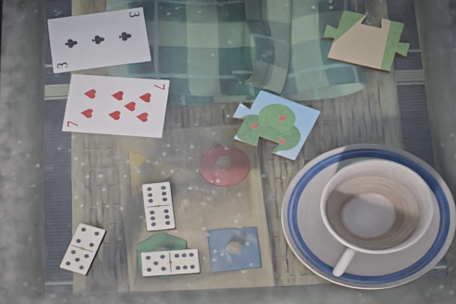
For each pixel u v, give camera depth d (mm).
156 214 798
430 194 739
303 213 793
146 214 798
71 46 850
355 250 732
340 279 772
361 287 768
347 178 771
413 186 759
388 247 758
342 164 804
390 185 782
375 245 769
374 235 786
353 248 728
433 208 737
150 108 833
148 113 831
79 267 785
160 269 784
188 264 786
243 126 822
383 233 786
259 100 829
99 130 827
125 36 853
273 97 830
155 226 795
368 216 791
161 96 836
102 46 850
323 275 772
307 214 794
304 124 822
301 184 796
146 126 828
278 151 816
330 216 773
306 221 792
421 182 743
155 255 788
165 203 801
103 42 851
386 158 804
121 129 827
